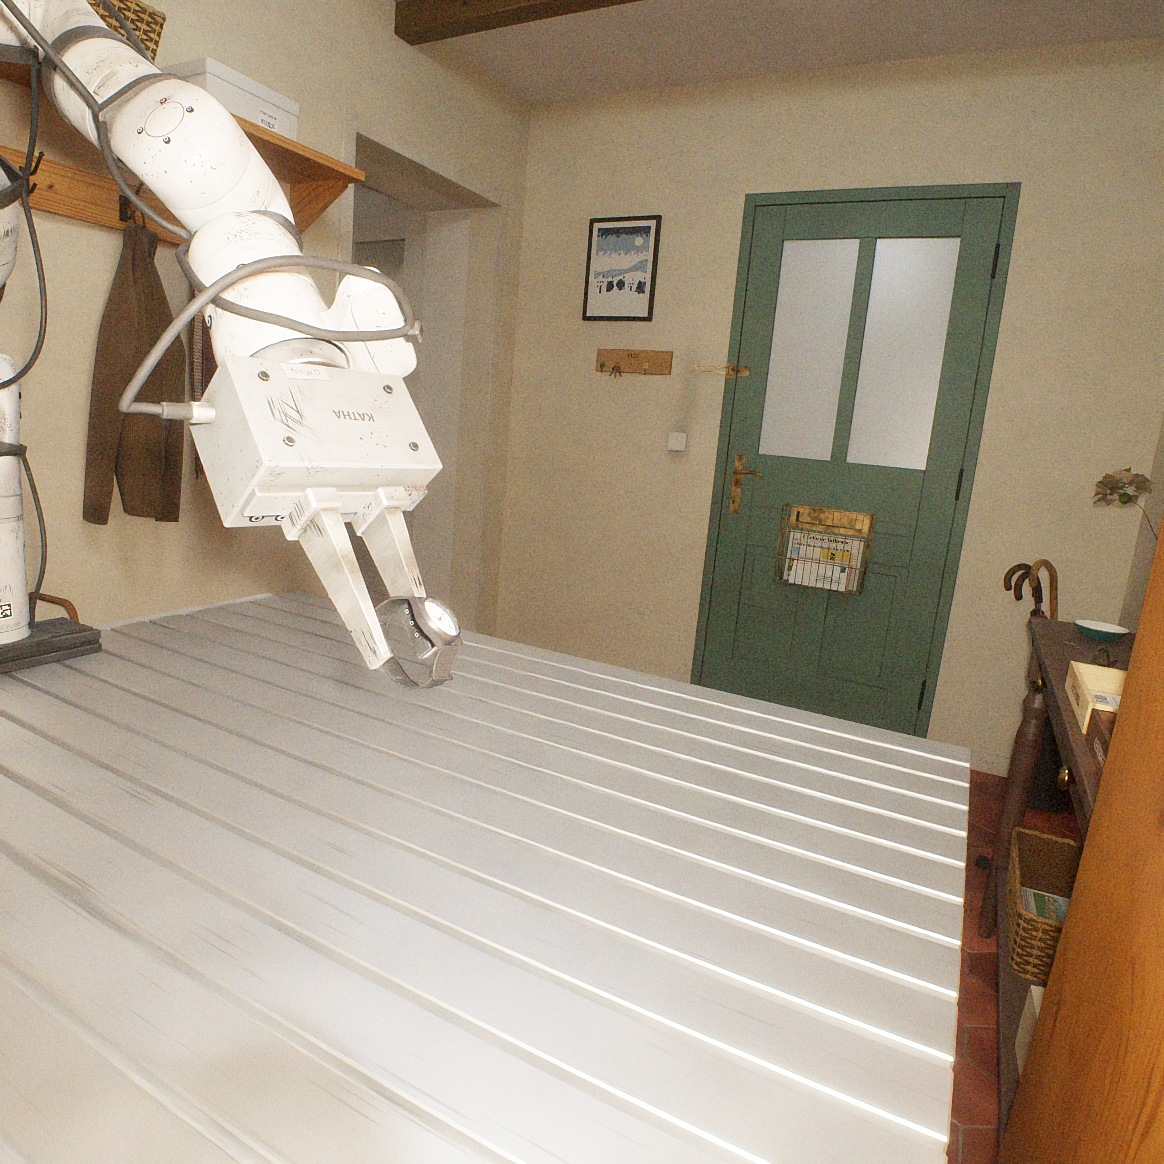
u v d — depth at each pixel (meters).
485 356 3.466
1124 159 2.425
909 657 2.978
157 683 0.881
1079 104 2.460
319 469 0.393
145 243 1.896
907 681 2.994
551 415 3.574
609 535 3.519
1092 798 0.806
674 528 3.365
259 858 0.559
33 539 1.865
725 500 3.242
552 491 3.628
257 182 0.486
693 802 0.706
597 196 3.316
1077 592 2.672
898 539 2.938
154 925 0.475
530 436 3.643
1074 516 2.645
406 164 2.845
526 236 3.506
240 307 0.409
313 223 2.464
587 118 3.286
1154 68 2.347
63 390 1.870
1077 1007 0.578
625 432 3.411
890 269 2.834
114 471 1.985
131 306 1.850
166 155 0.441
